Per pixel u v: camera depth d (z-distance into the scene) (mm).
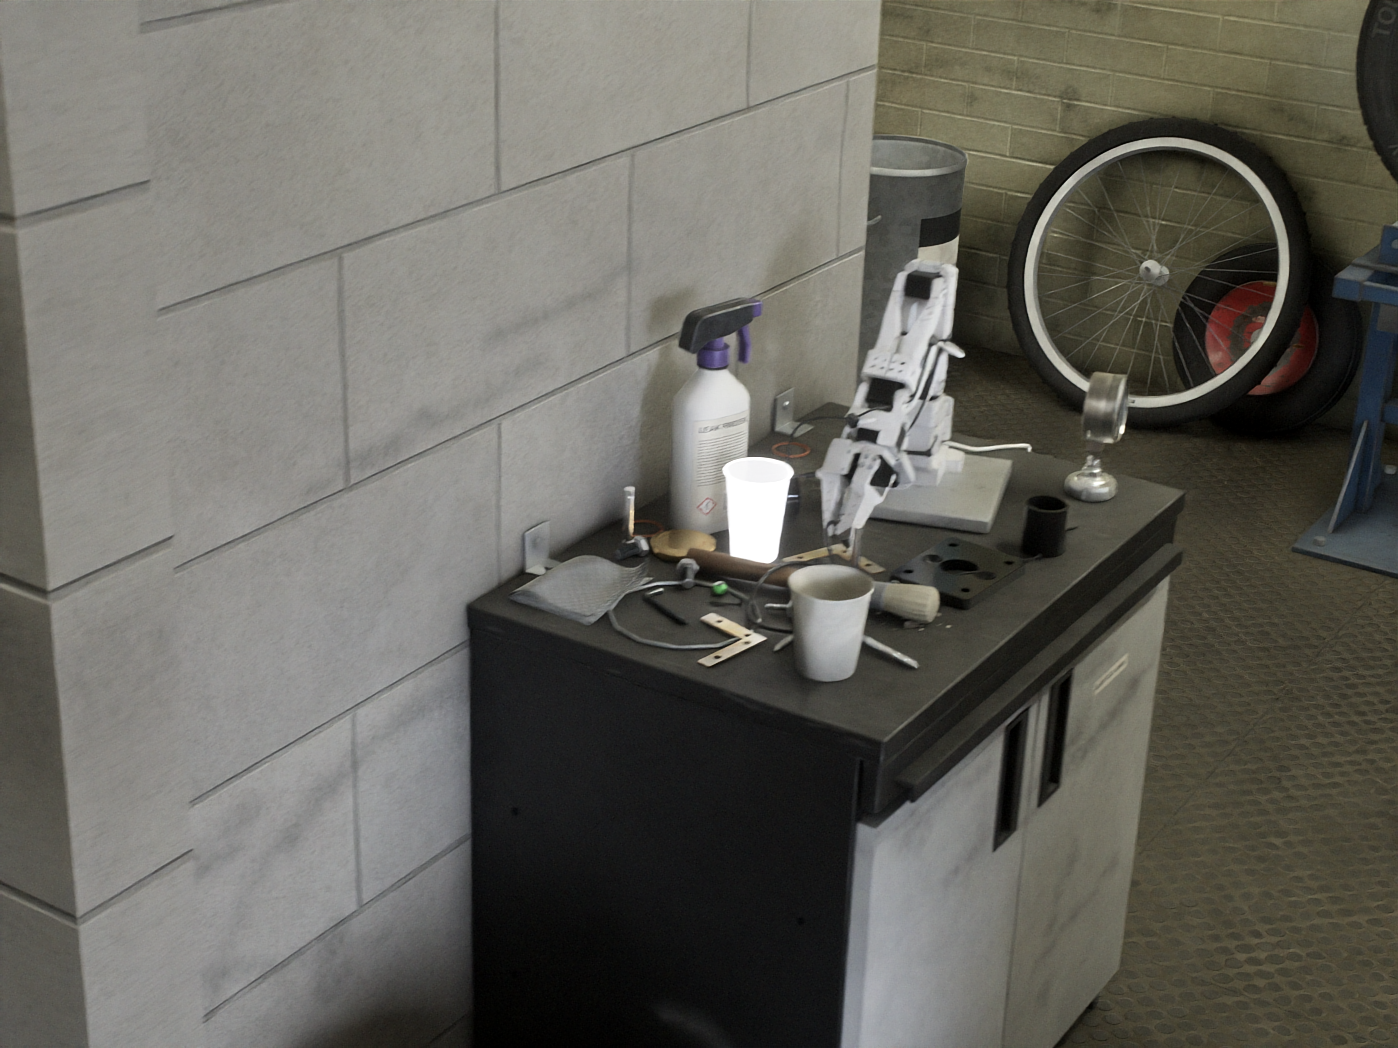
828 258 2738
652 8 2283
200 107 1780
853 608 2101
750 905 2191
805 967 2178
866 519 2491
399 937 2310
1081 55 4876
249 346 1897
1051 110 4955
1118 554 2453
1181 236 4791
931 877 2228
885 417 2354
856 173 2745
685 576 2309
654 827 2226
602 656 2185
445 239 2088
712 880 2207
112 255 1301
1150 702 2697
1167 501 2568
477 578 2269
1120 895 2788
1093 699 2514
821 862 2125
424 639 2217
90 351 1304
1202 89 4755
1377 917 3109
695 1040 2292
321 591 2061
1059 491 2583
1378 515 4376
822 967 2167
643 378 2444
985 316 5210
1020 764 2359
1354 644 3883
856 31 2657
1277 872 3206
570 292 2284
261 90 1834
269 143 1857
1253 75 4686
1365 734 3589
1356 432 4336
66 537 1325
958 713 2181
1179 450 4686
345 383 2017
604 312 2346
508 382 2231
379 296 2027
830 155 2678
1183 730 3580
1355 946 3043
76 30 1237
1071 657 2351
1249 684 3733
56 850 1404
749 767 2135
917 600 2241
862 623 2125
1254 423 4747
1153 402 4763
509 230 2169
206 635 1941
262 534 1971
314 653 2075
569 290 2282
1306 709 3659
